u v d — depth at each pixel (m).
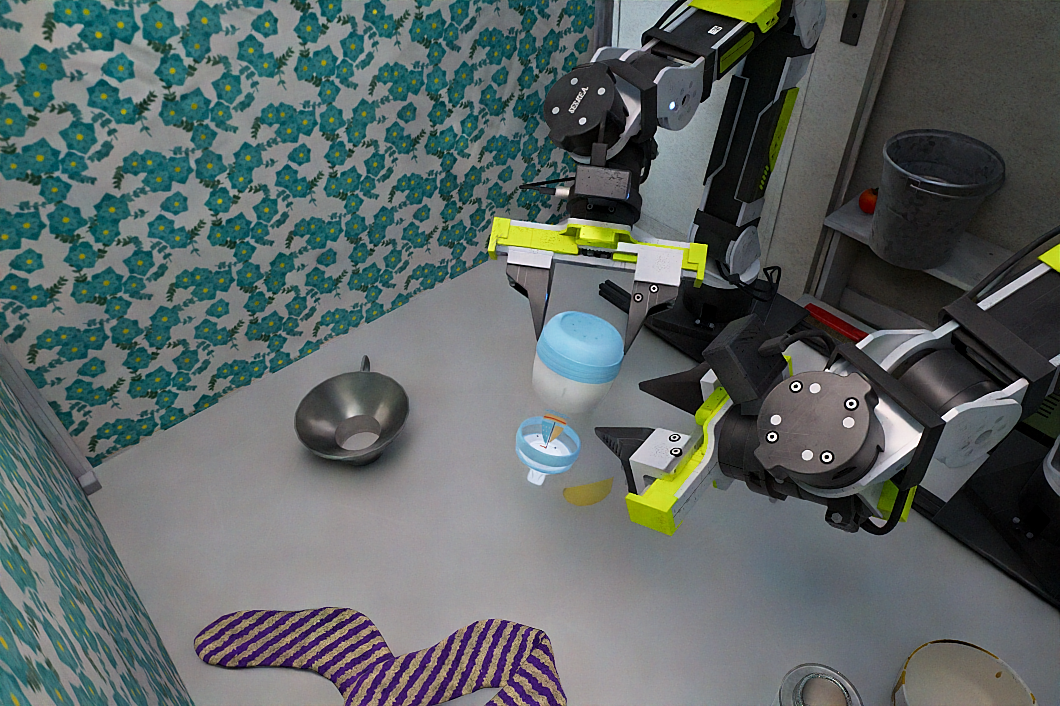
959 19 1.625
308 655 0.750
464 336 1.087
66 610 0.426
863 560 0.817
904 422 0.438
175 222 0.838
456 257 1.162
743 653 0.748
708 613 0.779
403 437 0.956
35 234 0.750
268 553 0.842
